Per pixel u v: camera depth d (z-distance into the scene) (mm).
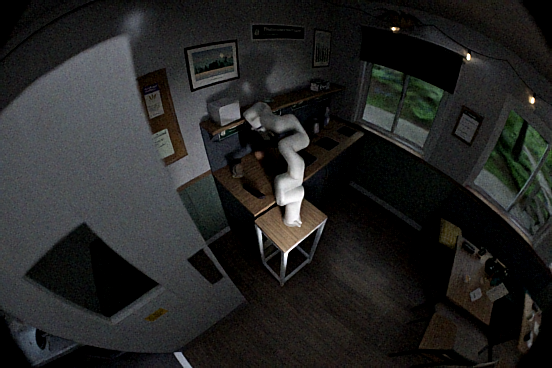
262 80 1427
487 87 744
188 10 721
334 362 1074
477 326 814
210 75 1099
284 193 973
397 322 1256
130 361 857
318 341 1252
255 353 1180
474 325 849
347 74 1877
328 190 2127
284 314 1472
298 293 1628
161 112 992
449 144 1334
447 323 800
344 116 2229
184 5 683
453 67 914
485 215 1136
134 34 605
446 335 722
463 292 760
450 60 902
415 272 1629
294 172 932
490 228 1089
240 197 1345
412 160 1772
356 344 1178
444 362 526
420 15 882
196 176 1471
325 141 2130
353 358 1074
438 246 1423
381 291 1547
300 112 1950
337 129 2098
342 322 1368
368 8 1203
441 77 1062
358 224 2206
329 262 1863
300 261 1889
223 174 1529
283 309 1510
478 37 562
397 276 1640
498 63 526
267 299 1587
